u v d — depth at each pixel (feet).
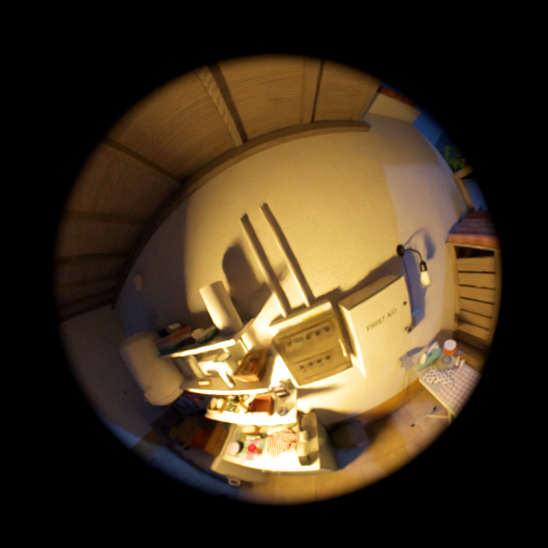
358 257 1.729
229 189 1.968
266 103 0.857
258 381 1.416
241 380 1.548
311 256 1.840
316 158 1.689
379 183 1.531
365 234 1.683
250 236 1.870
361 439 1.032
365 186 1.597
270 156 1.812
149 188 1.475
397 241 1.578
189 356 1.904
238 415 1.561
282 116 1.269
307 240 1.834
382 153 1.385
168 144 0.890
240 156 1.763
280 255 1.905
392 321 1.231
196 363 1.929
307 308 1.798
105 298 2.786
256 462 0.774
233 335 1.381
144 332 1.844
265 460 0.826
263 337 2.020
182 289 2.232
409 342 1.173
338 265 1.787
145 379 1.250
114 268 2.349
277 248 1.905
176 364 2.508
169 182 1.616
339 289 1.803
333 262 1.796
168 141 0.831
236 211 1.968
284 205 1.848
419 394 1.359
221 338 1.446
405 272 1.581
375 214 1.620
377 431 1.271
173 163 1.373
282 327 1.747
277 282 1.934
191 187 1.910
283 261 1.904
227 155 1.738
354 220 1.696
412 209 1.431
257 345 2.047
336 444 1.228
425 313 1.496
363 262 1.720
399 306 1.206
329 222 1.765
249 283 1.999
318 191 1.749
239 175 1.925
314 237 1.815
